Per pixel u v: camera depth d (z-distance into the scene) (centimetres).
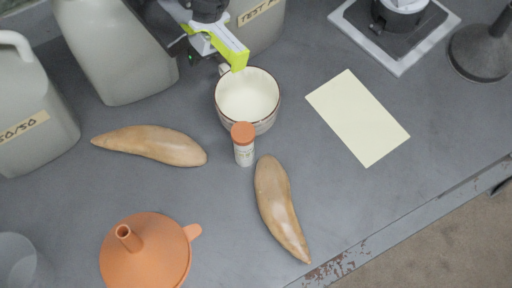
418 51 101.5
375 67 101.5
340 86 99.8
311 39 104.0
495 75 98.1
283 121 97.2
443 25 103.8
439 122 96.9
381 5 97.3
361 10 103.4
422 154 94.5
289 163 94.0
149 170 93.6
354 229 89.3
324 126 96.7
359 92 99.3
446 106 98.2
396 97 98.9
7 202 91.5
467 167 93.5
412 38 100.9
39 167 94.0
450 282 172.4
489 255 175.7
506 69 98.2
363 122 96.9
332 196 91.6
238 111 97.2
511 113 97.5
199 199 91.5
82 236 89.1
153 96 99.3
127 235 72.9
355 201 91.2
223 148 95.2
